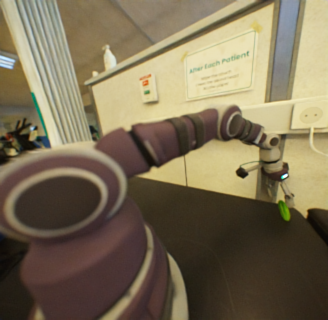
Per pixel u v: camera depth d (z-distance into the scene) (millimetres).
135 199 443
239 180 515
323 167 378
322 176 385
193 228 299
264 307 162
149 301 102
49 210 59
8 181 54
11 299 189
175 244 261
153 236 139
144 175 816
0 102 3915
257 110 383
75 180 63
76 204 65
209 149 545
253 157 467
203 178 599
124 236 87
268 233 269
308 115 324
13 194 54
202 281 195
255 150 457
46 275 65
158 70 566
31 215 56
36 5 655
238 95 438
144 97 606
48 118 712
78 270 68
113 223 87
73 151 68
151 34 1575
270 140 244
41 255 69
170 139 107
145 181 593
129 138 87
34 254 69
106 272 77
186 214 349
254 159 467
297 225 286
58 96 746
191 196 436
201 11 1309
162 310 105
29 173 57
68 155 66
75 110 807
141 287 94
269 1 342
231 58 415
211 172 569
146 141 91
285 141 407
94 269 72
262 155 278
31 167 57
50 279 64
